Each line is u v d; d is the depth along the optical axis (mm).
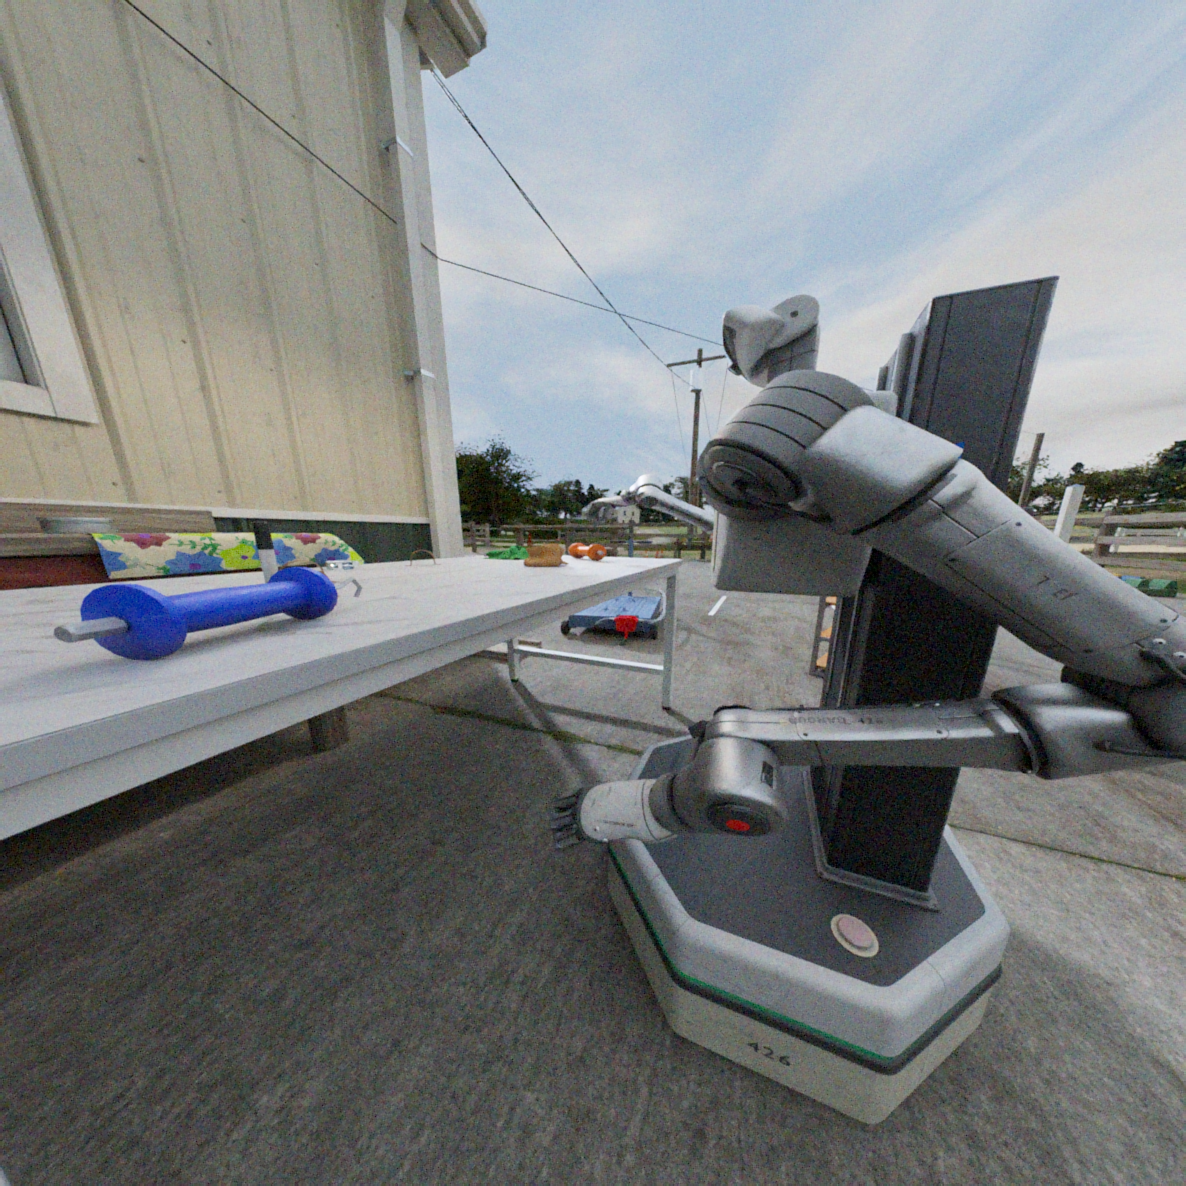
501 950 601
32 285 940
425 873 735
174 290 1170
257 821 864
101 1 1003
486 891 699
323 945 606
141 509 1115
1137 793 977
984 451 377
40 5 924
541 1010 526
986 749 298
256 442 1389
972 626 400
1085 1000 541
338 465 1652
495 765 1077
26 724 175
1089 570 251
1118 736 261
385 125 1693
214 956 590
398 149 1652
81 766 184
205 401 1254
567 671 1811
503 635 469
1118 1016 523
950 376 373
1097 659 259
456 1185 384
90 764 186
